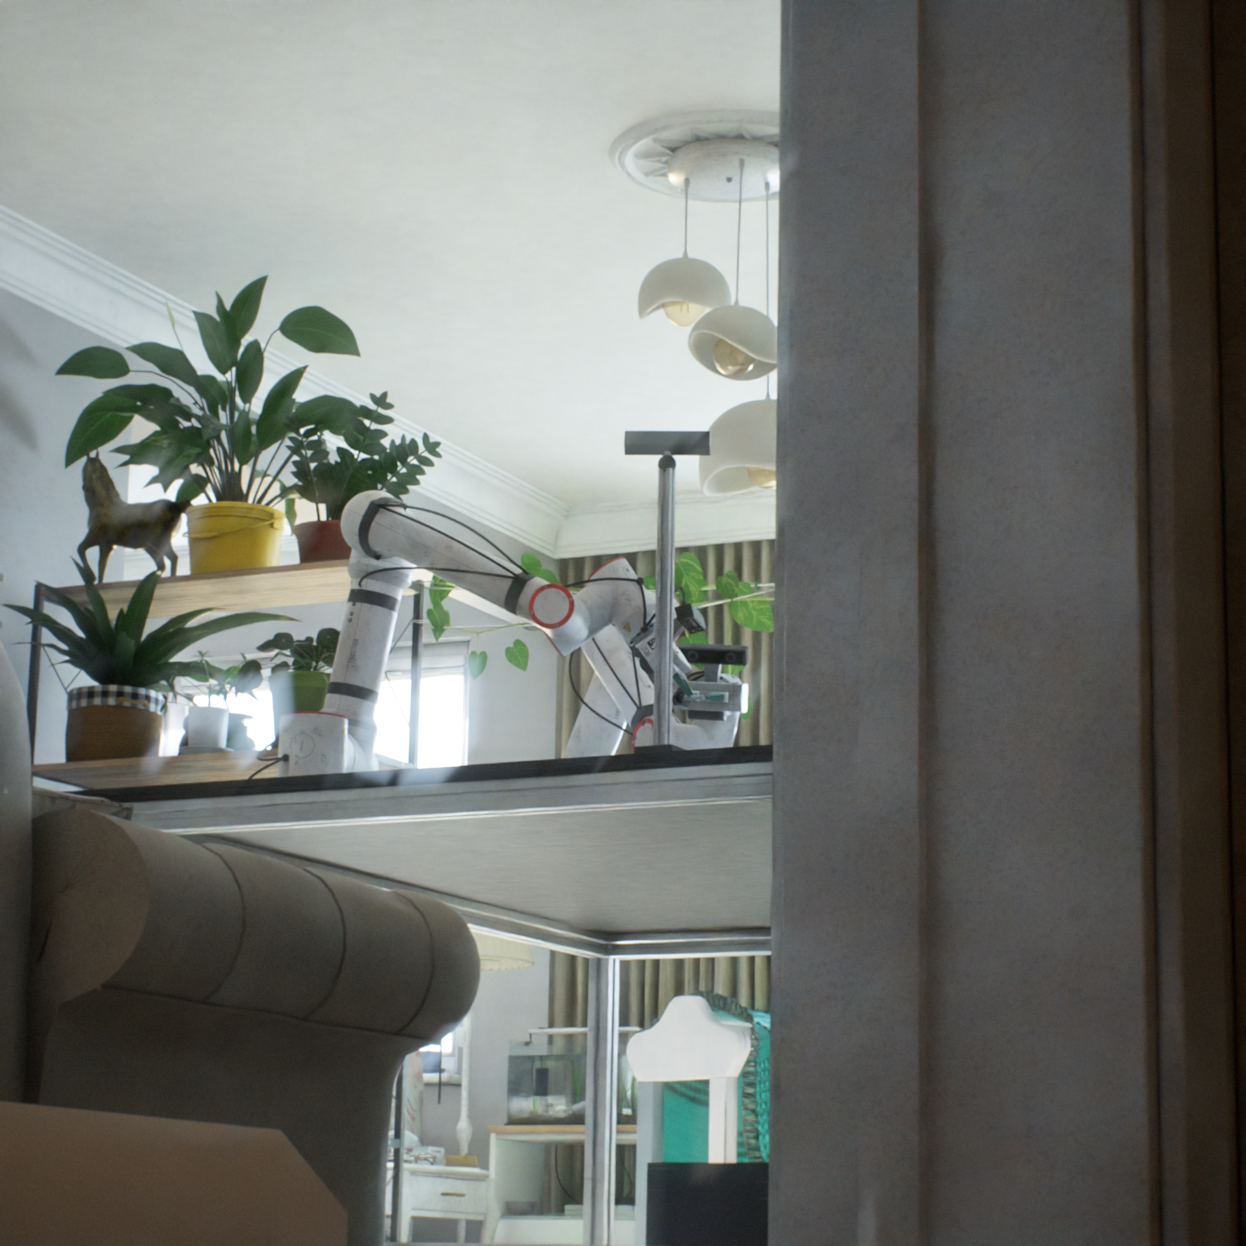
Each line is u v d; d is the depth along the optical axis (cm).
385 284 777.9
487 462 944.1
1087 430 146.2
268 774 720.0
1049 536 146.0
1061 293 148.3
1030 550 146.2
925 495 149.0
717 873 527.5
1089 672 143.7
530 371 849.4
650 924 603.3
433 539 520.4
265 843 502.5
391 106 660.2
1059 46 151.1
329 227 736.7
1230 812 156.5
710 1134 666.3
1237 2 164.7
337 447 719.3
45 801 332.7
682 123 663.6
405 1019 361.8
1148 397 147.0
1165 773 142.7
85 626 731.8
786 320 156.4
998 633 146.1
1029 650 145.2
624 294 781.9
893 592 147.6
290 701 704.7
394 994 356.0
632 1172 952.5
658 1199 541.4
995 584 146.7
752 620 686.9
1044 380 147.7
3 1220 36.6
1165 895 141.5
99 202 722.8
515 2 605.4
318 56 634.1
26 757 316.8
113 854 312.8
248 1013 335.0
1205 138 156.7
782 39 159.9
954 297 150.7
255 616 737.3
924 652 147.1
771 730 967.9
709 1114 667.8
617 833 483.5
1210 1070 143.7
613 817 467.2
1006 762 144.5
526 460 940.9
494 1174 929.6
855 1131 144.0
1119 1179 138.1
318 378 856.8
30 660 729.9
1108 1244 137.7
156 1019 327.4
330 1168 360.9
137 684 729.9
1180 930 141.0
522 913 589.6
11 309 747.7
